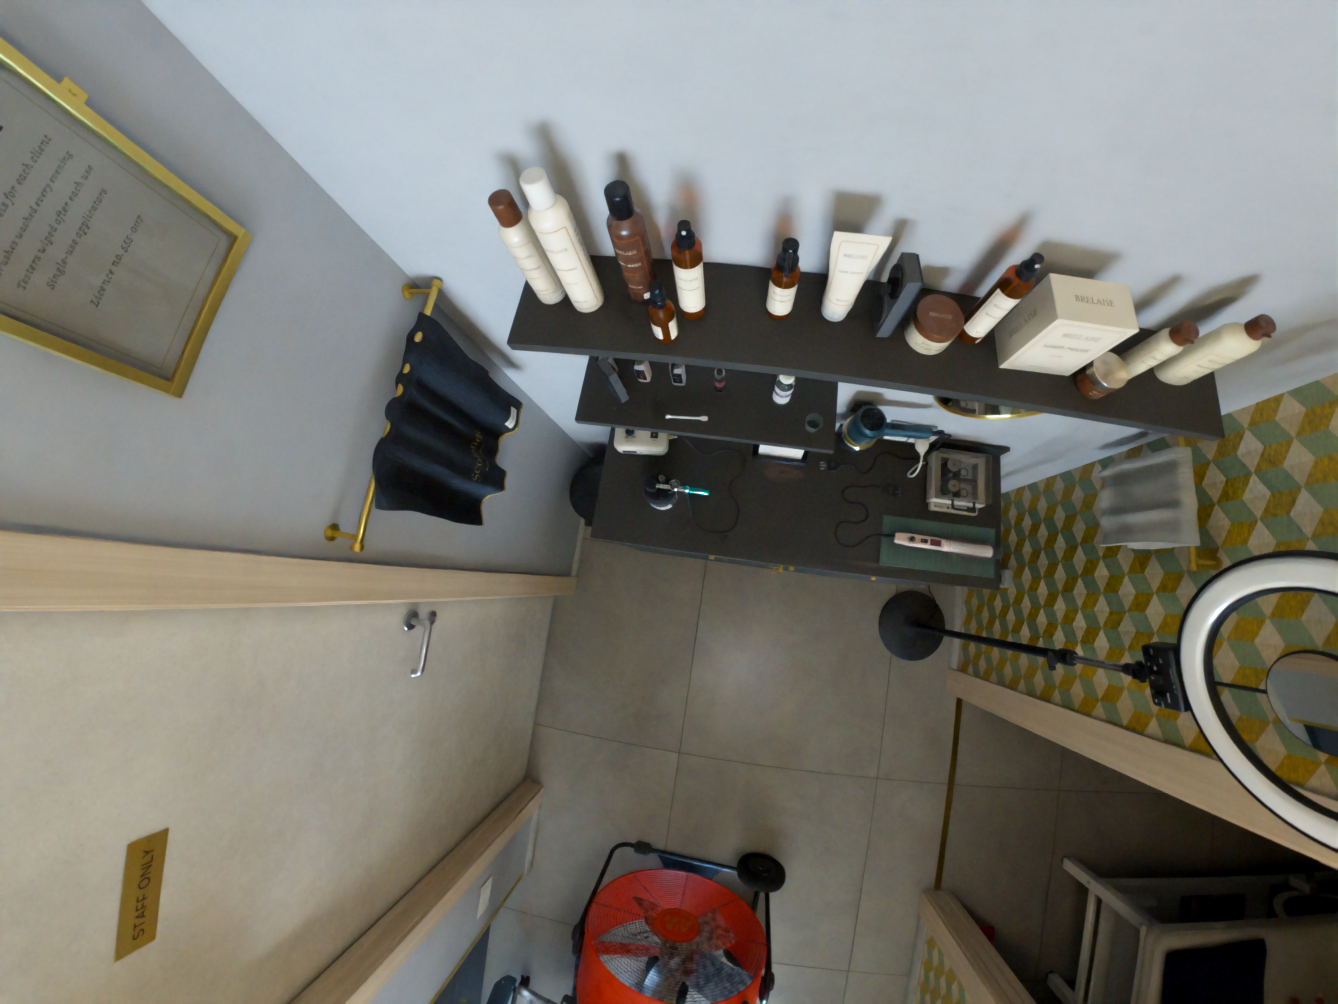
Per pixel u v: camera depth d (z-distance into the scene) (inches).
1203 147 13.68
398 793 39.84
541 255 22.94
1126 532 38.29
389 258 29.15
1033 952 61.51
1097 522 45.41
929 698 72.83
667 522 49.62
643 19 13.74
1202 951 40.27
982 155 16.69
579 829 71.05
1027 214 18.96
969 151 16.66
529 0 13.31
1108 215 17.80
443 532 40.63
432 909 40.32
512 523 54.64
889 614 75.68
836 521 48.62
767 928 55.11
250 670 24.63
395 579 33.81
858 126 16.67
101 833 16.09
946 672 73.60
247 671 24.42
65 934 13.98
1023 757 69.35
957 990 50.41
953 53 13.19
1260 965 38.67
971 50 12.95
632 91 16.54
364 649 34.93
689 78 15.76
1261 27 9.70
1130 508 38.04
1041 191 17.60
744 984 44.23
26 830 13.22
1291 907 58.21
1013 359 23.15
